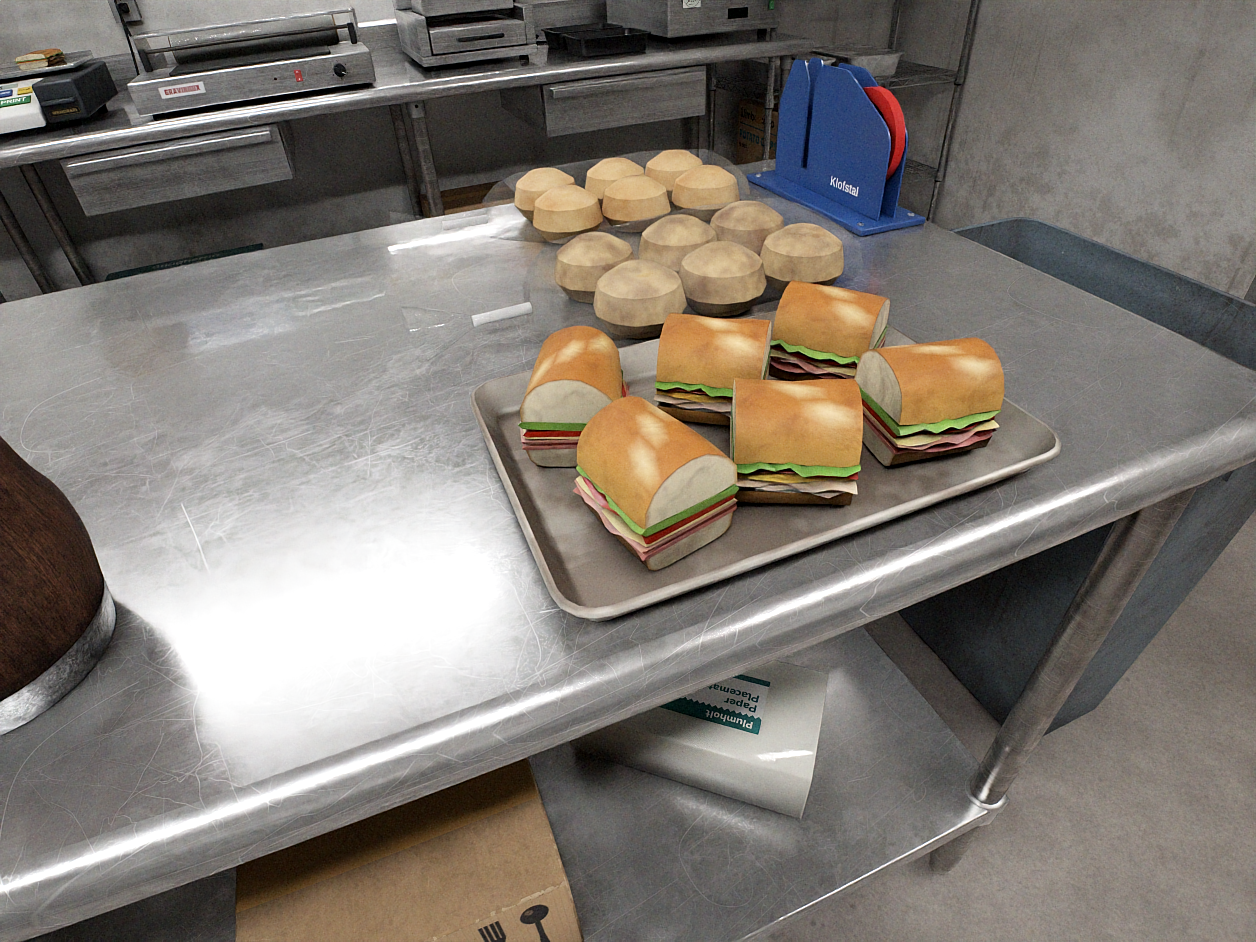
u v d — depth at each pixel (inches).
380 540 16.15
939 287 25.25
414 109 70.65
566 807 36.09
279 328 25.42
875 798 35.54
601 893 32.69
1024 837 42.56
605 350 17.58
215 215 93.65
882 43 115.72
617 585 14.63
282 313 26.45
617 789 36.73
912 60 114.29
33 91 62.31
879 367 16.44
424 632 13.95
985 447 17.64
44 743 12.27
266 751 12.01
